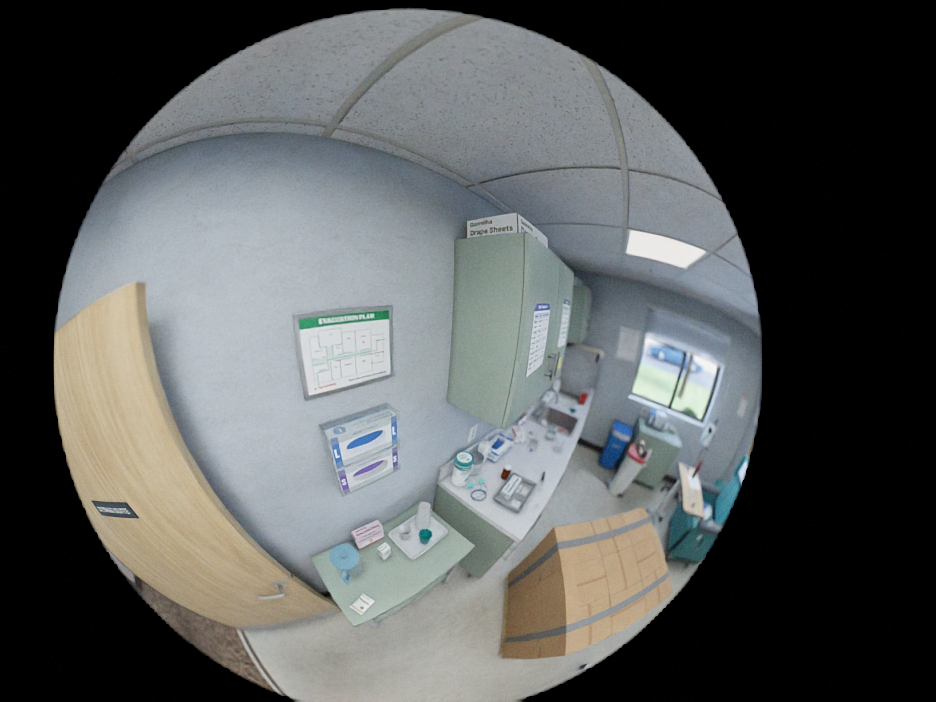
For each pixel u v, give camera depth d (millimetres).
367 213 531
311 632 526
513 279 623
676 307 1065
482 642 489
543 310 726
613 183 314
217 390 406
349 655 397
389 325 679
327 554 741
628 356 1772
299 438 589
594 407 2256
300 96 159
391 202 563
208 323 360
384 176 515
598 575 360
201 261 305
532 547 1229
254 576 360
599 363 2141
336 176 434
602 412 2155
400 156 501
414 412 881
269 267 423
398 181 549
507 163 465
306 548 694
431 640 570
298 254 458
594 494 1563
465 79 143
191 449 364
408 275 685
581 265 1732
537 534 1346
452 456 1207
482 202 813
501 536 810
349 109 253
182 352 326
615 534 521
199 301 331
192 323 331
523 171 496
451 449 1171
